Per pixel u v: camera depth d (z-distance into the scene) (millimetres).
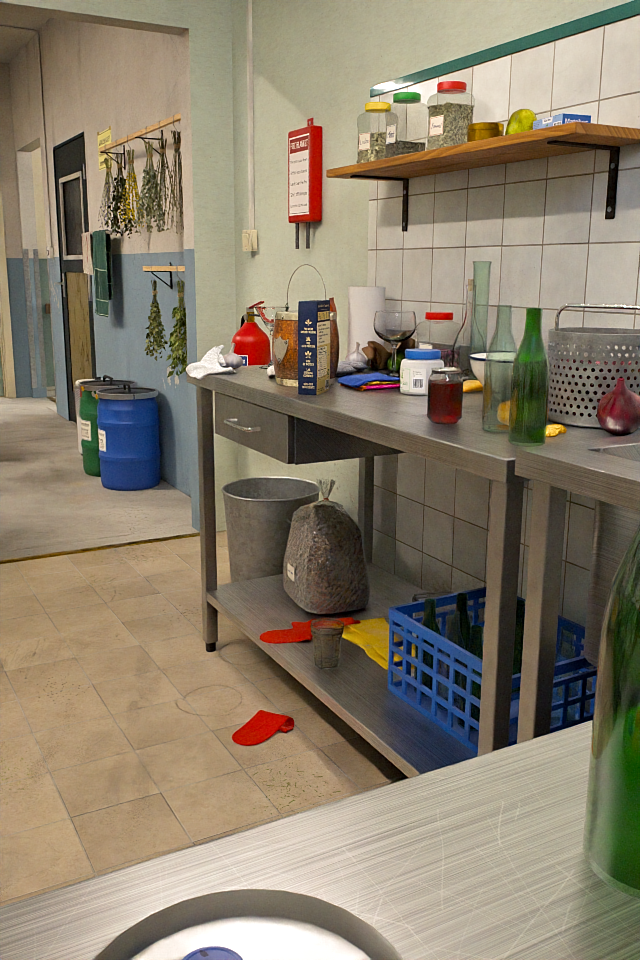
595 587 1334
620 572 1285
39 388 7969
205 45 3494
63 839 1811
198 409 2544
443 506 2586
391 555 2867
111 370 5595
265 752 2144
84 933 379
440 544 2619
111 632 2844
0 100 7420
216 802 1941
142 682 2502
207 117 3556
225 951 355
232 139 3623
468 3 2273
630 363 1662
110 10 3301
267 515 2923
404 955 368
